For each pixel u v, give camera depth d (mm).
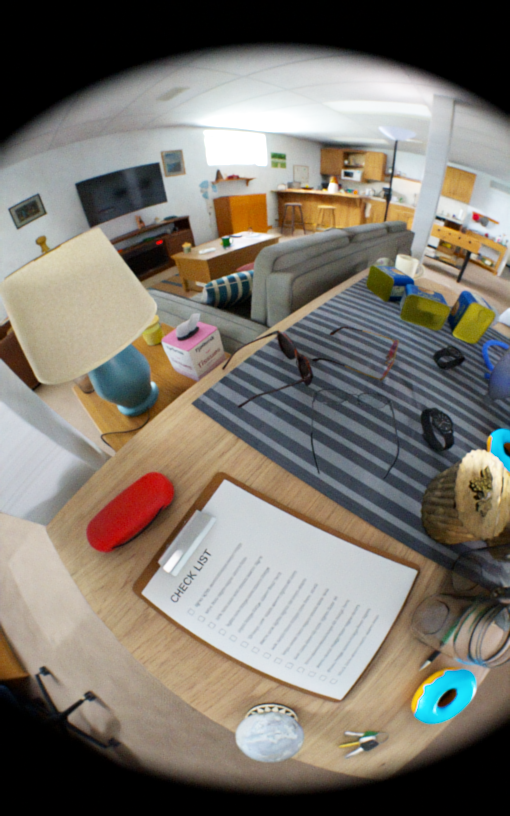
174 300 908
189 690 154
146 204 1908
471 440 344
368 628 202
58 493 319
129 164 1480
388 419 377
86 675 456
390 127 753
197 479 330
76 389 660
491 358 474
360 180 3399
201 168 2178
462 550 245
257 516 295
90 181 1201
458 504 210
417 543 262
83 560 251
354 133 1911
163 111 837
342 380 428
